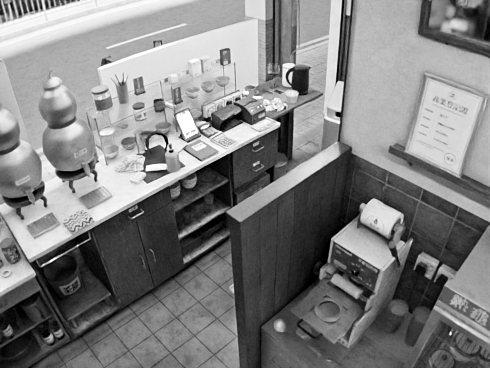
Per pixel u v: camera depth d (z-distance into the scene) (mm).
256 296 1650
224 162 2933
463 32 1104
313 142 4503
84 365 2449
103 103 2457
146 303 2860
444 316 1058
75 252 2920
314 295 1675
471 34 1089
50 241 2104
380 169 1602
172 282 3015
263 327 1794
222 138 2851
